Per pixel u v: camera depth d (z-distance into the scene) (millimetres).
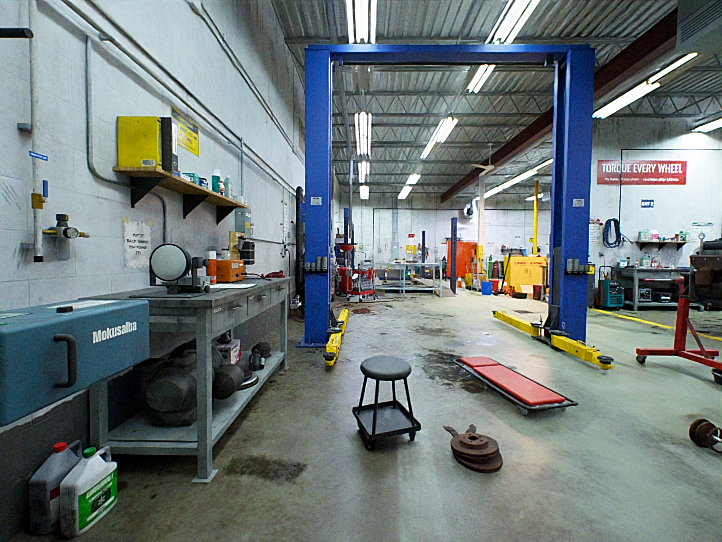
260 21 3891
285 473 1550
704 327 4930
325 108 3693
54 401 706
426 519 1286
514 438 1866
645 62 4267
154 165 1653
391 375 1729
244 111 3407
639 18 4556
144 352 992
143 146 1651
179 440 1546
